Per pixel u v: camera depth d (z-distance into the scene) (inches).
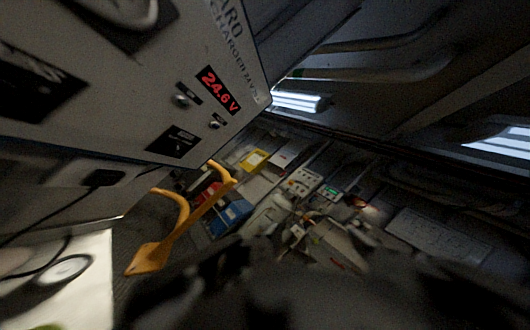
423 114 20.86
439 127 24.12
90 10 2.82
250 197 72.21
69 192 8.16
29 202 7.21
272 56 11.32
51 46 2.99
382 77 17.16
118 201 10.98
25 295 6.76
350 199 48.87
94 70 3.60
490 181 22.57
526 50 11.24
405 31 15.86
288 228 46.26
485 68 15.06
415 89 20.76
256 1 7.84
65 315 6.86
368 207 48.49
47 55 3.03
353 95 28.04
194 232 47.89
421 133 27.32
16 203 6.89
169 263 33.65
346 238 41.23
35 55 2.94
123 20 3.11
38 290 6.54
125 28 3.39
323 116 40.96
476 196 29.03
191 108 6.17
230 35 5.18
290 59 13.00
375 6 15.38
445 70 16.99
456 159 21.90
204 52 5.01
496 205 27.37
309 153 69.63
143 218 41.44
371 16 16.27
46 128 3.74
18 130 3.45
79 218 9.73
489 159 24.39
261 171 76.58
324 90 31.21
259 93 8.51
